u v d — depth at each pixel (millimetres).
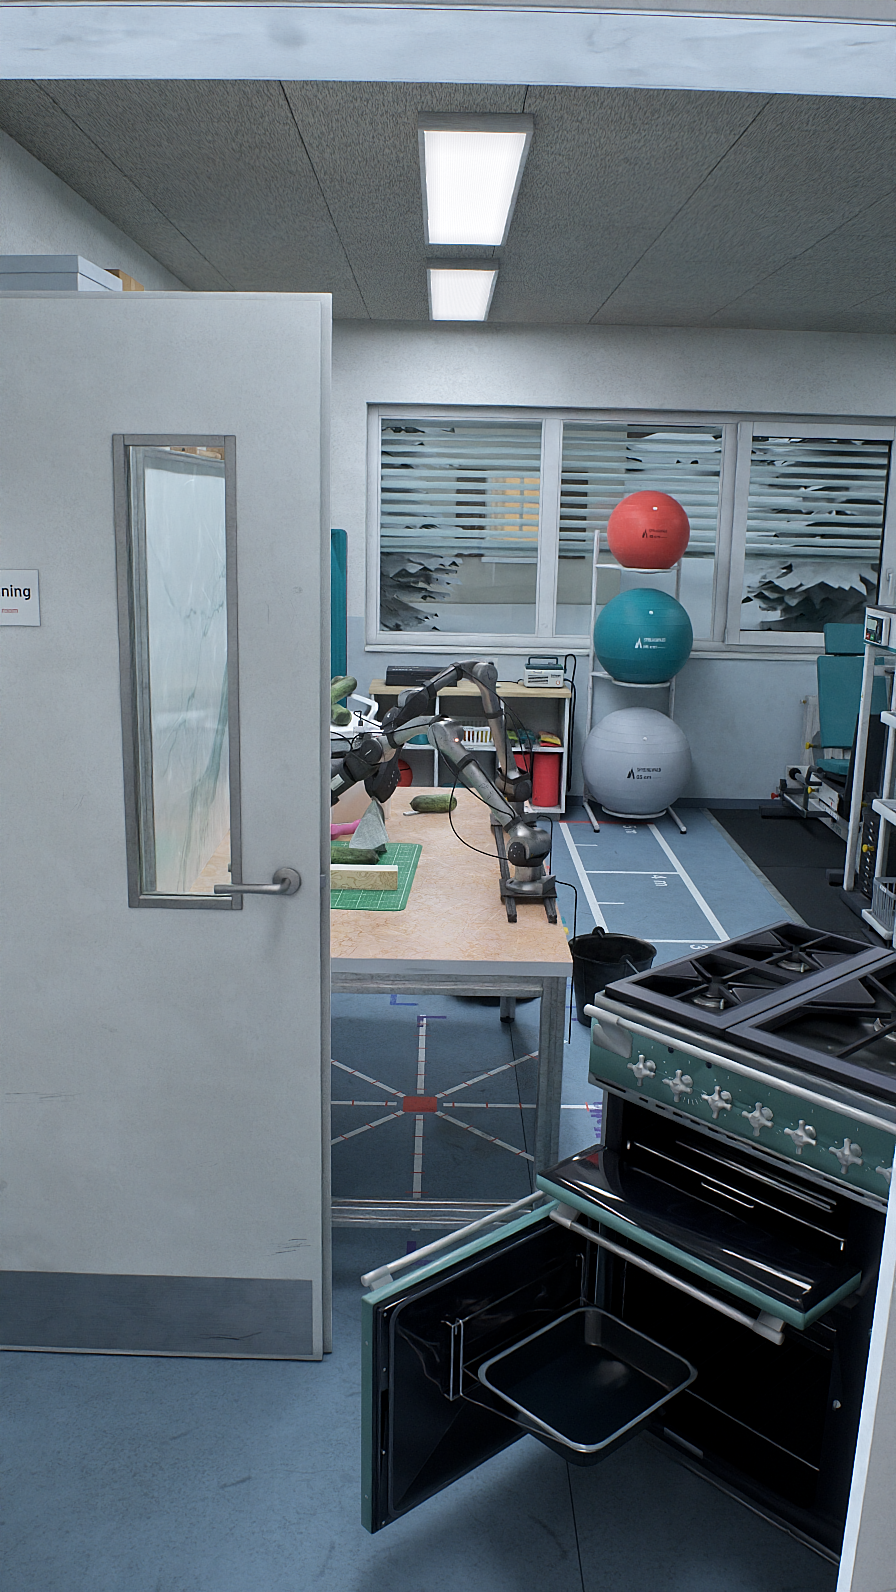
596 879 6082
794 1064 1956
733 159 3576
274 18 885
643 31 895
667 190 3958
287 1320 2583
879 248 4717
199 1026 2439
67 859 2365
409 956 2660
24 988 2423
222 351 2162
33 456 2202
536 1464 2334
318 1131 2488
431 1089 3864
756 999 2162
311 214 4404
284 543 2235
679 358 7004
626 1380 2144
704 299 6020
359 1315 2768
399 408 7187
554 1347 2197
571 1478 2300
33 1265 2559
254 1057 2453
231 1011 2432
